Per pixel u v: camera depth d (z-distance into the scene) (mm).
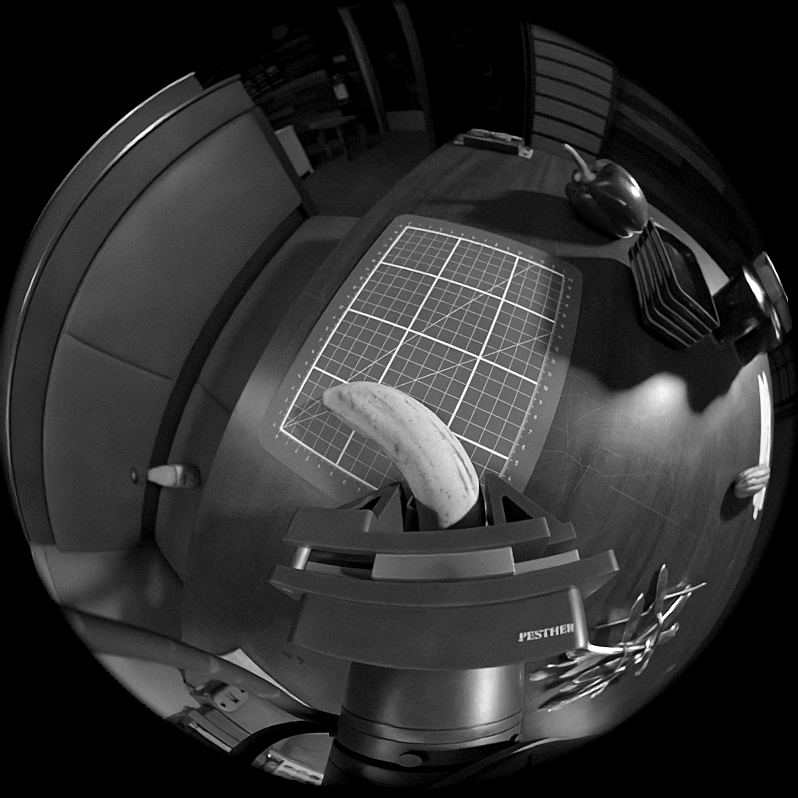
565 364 137
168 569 449
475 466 133
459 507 101
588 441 125
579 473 122
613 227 136
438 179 209
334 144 1834
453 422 142
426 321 160
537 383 138
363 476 143
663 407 115
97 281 180
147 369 388
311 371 167
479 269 164
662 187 386
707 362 105
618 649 56
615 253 150
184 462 512
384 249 184
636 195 91
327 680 104
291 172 485
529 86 398
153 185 182
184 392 564
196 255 388
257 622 128
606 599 89
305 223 654
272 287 586
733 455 71
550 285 151
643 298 117
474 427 139
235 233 451
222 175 310
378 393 126
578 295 145
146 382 393
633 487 109
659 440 110
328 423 155
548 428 130
